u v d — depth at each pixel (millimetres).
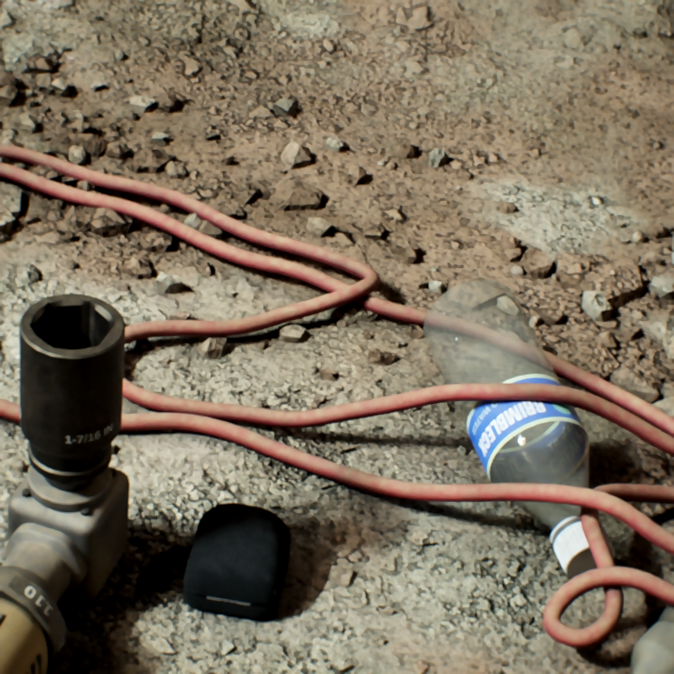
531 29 1659
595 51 1644
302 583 1130
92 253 1361
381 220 1447
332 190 1468
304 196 1441
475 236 1443
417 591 1136
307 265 1389
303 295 1359
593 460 1242
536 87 1597
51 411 1017
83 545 1065
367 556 1154
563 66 1617
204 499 1178
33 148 1434
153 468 1195
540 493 1130
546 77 1606
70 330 1042
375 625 1110
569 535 1135
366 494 1196
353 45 1637
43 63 1526
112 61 1554
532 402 1178
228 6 1646
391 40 1634
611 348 1339
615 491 1166
